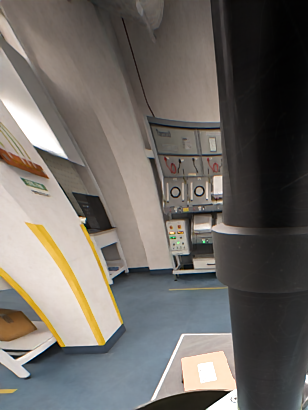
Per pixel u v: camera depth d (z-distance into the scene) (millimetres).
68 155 3697
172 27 3393
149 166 3652
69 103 3733
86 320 2255
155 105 3586
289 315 62
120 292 3986
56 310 2195
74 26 3348
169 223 3729
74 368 2313
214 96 3500
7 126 1873
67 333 2356
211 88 3482
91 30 3330
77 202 3813
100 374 2215
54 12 3352
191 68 3452
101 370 2263
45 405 1919
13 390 2087
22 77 3514
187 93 3514
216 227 58
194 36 3390
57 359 2458
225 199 52
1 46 3443
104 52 3355
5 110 1905
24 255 1921
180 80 3489
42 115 3556
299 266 52
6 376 2252
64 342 2429
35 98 3557
